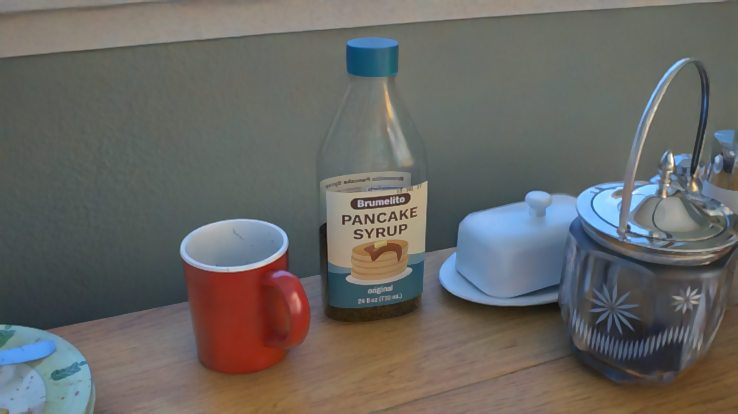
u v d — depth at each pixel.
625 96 1.288
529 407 0.523
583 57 1.217
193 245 0.562
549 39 1.176
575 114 1.259
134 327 0.613
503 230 0.633
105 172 0.978
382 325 0.618
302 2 0.980
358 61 0.535
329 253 0.590
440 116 1.152
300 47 1.017
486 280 0.634
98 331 0.607
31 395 0.502
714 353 0.581
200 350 0.561
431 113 1.144
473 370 0.563
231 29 0.957
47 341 0.544
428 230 1.233
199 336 0.553
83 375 0.507
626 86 1.280
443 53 1.110
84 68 0.915
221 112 1.009
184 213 1.047
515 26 1.141
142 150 0.986
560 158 1.285
